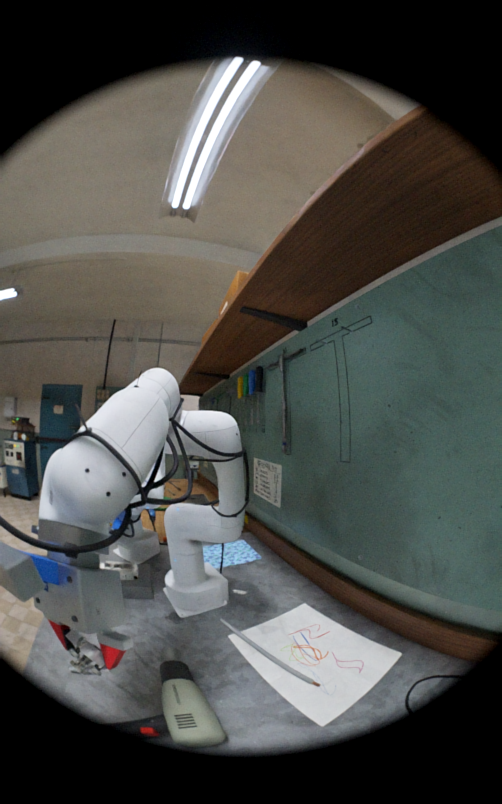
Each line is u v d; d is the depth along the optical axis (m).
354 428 0.433
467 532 0.161
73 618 0.067
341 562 0.423
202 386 1.595
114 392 3.399
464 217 0.110
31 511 1.859
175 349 3.929
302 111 0.369
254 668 0.178
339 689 0.091
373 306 0.374
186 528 0.389
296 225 0.264
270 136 0.659
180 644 0.231
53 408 2.912
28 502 2.084
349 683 0.098
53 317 2.829
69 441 0.135
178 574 0.380
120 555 0.542
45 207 0.761
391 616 0.214
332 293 0.456
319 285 0.431
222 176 1.091
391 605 0.231
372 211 0.197
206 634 0.274
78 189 0.785
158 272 2.407
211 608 0.365
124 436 0.170
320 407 0.541
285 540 0.642
